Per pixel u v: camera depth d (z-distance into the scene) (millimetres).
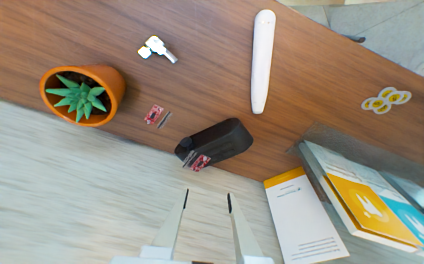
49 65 362
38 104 409
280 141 442
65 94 303
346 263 428
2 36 338
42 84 294
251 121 415
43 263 241
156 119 420
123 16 314
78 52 347
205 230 360
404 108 387
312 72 354
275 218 416
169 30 323
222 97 387
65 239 268
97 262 261
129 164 416
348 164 415
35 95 398
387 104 381
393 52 988
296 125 417
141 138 450
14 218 266
